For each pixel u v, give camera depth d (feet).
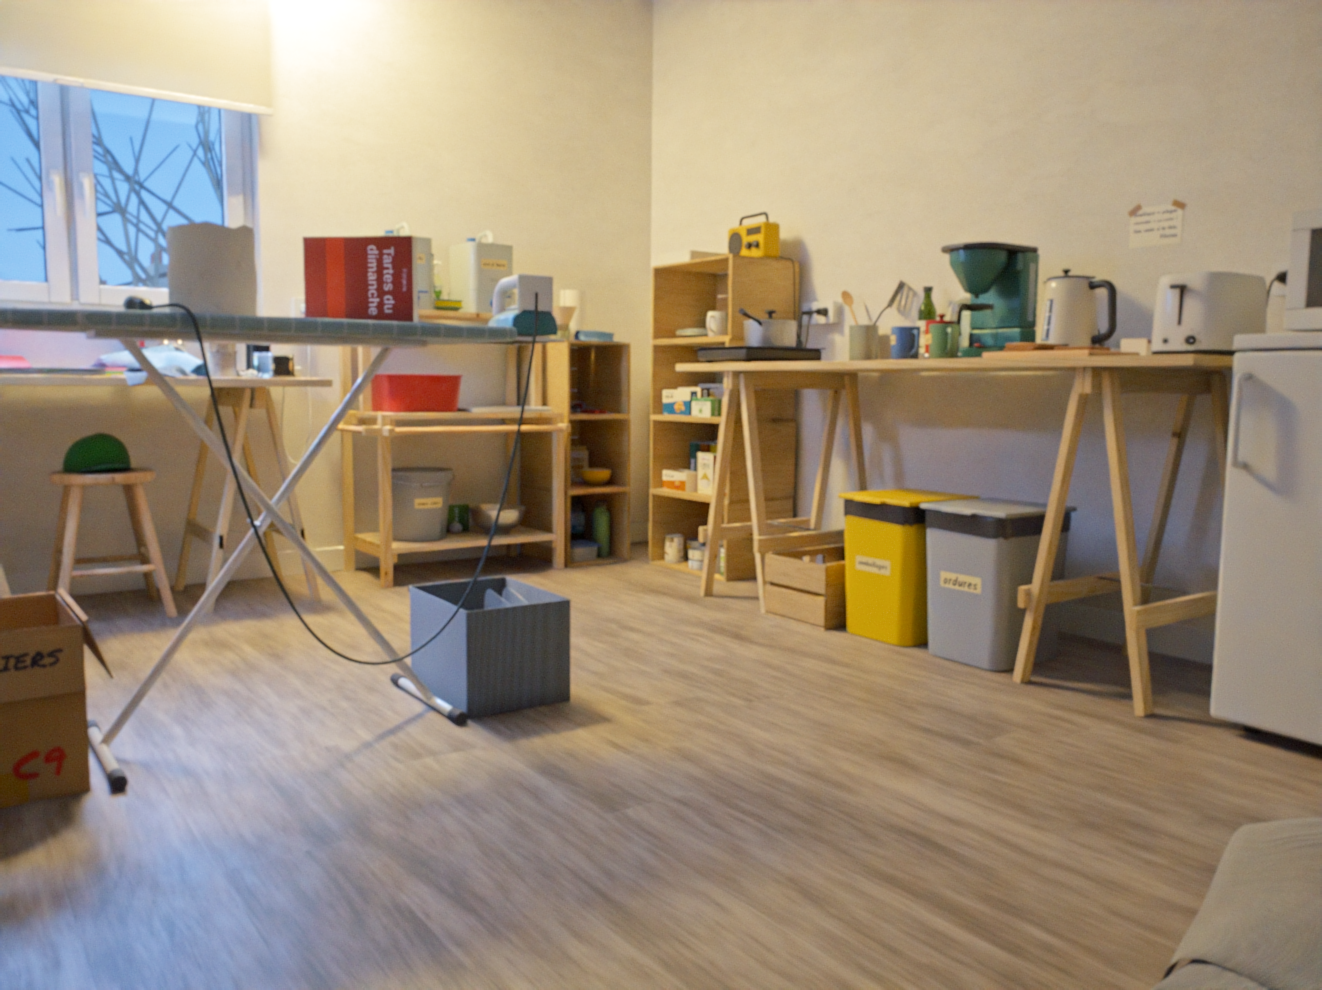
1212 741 7.197
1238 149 8.819
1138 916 4.797
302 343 6.957
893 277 11.965
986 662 8.937
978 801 6.117
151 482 12.135
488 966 4.339
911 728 7.417
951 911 4.829
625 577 13.151
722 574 13.090
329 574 7.271
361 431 12.138
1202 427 9.191
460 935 4.581
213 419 12.109
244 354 12.593
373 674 8.674
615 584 12.683
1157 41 9.331
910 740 7.165
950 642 9.236
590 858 5.337
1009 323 9.905
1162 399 9.471
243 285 6.561
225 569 7.068
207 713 7.617
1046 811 5.981
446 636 7.758
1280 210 8.577
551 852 5.402
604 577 13.138
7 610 6.753
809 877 5.151
